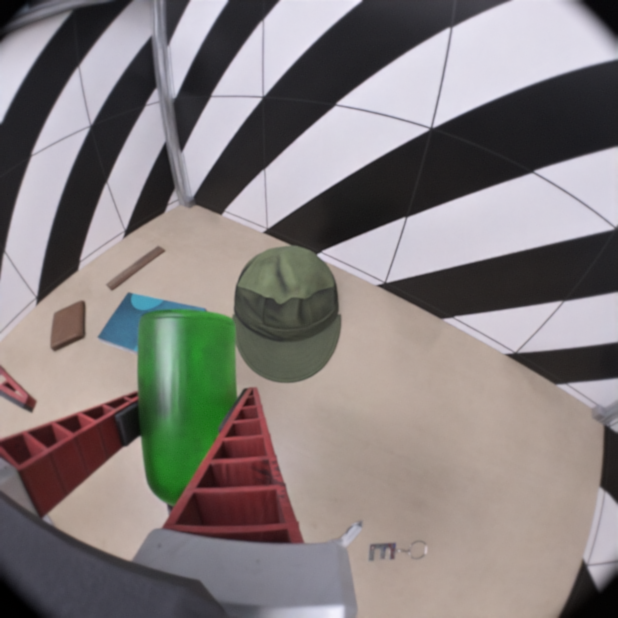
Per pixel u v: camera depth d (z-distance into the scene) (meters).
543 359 0.414
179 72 0.469
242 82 0.423
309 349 0.460
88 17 0.222
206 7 0.312
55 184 0.420
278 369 0.437
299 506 0.304
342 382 0.433
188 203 0.760
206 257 0.621
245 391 0.089
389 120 0.345
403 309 0.542
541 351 0.409
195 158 0.650
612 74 0.089
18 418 0.307
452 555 0.242
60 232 0.489
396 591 0.215
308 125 0.425
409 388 0.427
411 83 0.286
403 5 0.201
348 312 0.530
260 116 0.462
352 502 0.309
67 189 0.455
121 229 0.653
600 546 0.139
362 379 0.437
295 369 0.438
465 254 0.413
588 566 0.129
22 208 0.368
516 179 0.286
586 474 0.277
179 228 0.703
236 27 0.333
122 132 0.504
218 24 0.338
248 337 0.470
